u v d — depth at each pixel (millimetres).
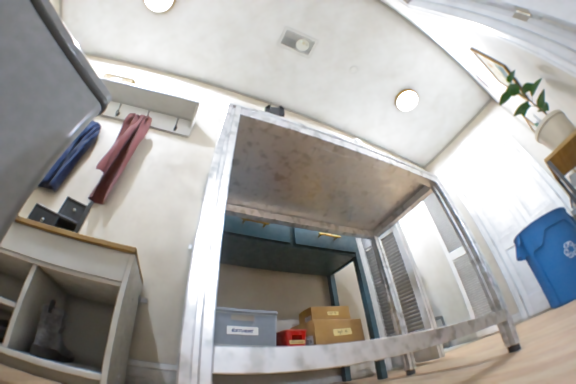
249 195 933
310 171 853
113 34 1827
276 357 266
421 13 1362
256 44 2146
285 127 662
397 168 811
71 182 1072
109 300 750
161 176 1392
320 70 2404
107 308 796
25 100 263
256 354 260
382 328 1314
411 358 774
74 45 363
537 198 1909
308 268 1286
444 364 740
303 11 1907
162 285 994
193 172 1528
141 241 1081
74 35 1716
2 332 388
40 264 517
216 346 250
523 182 2100
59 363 419
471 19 832
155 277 1002
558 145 658
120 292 599
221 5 1806
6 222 222
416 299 1226
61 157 1048
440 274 2536
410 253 1424
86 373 413
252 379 864
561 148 596
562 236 1253
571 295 1048
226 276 1168
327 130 2859
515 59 841
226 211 942
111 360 477
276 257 1153
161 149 1533
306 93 2618
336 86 2560
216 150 480
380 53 2245
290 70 2392
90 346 666
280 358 267
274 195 942
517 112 861
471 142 2880
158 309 915
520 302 1796
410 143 3248
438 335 377
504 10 655
